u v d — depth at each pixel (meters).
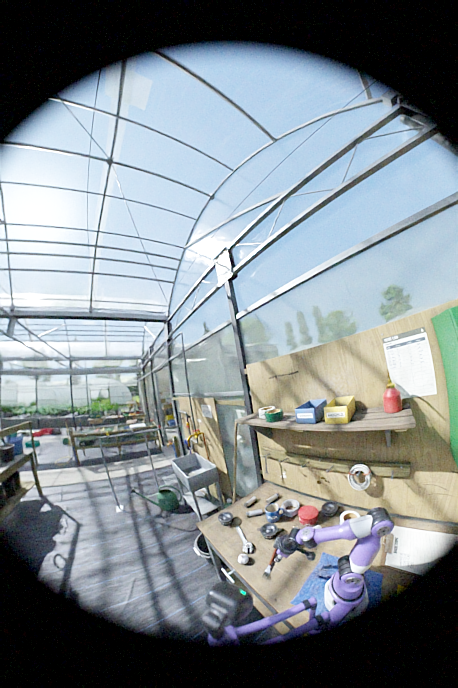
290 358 0.938
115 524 1.017
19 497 0.655
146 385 6.064
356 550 0.165
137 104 0.468
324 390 0.755
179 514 1.367
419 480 0.290
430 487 0.243
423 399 0.362
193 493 1.227
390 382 0.442
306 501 0.677
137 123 0.636
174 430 5.711
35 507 0.775
